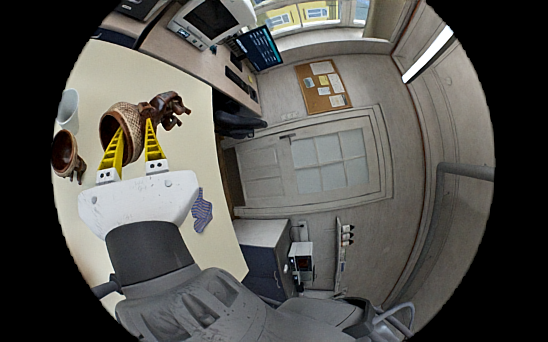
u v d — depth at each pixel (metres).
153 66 0.279
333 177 1.425
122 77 0.154
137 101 0.250
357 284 1.259
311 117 1.422
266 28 0.701
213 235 0.534
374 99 1.163
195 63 0.555
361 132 1.282
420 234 0.863
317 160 1.464
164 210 0.059
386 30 0.522
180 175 0.083
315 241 1.502
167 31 0.276
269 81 1.580
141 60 0.208
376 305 0.997
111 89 0.125
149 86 0.289
